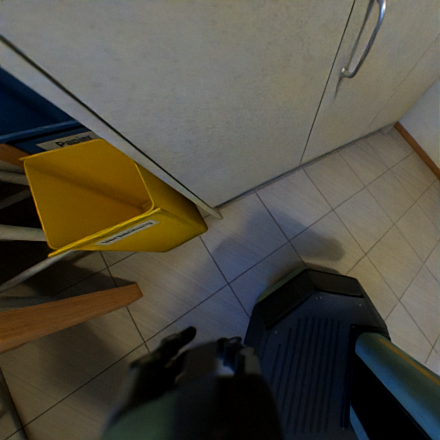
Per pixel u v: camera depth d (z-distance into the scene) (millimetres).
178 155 273
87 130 336
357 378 353
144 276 521
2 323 226
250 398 72
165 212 366
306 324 396
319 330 400
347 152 1010
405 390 245
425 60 528
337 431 338
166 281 535
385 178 1032
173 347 120
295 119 392
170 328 496
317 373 367
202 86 205
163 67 165
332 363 383
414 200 1047
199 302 543
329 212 823
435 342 746
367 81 433
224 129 288
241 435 56
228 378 77
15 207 475
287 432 314
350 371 379
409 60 466
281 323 383
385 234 878
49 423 359
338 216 829
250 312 577
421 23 351
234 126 296
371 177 997
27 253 450
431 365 700
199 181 369
